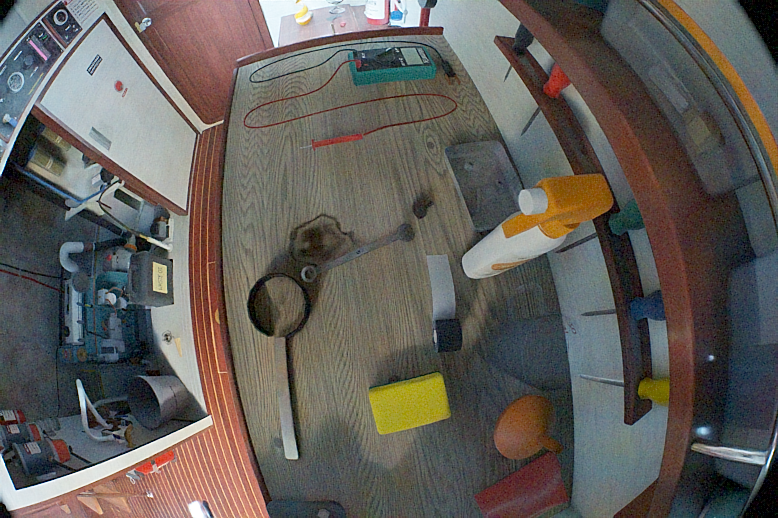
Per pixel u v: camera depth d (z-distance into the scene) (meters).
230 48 1.014
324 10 0.921
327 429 0.334
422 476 0.315
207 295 1.278
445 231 0.396
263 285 0.381
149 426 0.875
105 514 0.786
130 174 0.871
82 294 0.936
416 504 0.303
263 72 0.487
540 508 0.279
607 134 0.085
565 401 0.333
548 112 0.250
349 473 0.318
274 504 0.290
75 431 0.584
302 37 0.862
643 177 0.072
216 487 1.022
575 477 0.290
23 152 0.449
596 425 0.266
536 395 0.331
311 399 0.345
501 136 0.437
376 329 0.366
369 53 0.445
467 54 0.450
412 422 0.309
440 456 0.322
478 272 0.338
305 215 0.404
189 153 1.407
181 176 1.318
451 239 0.393
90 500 0.476
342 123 0.443
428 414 0.311
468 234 0.395
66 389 0.799
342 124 0.443
